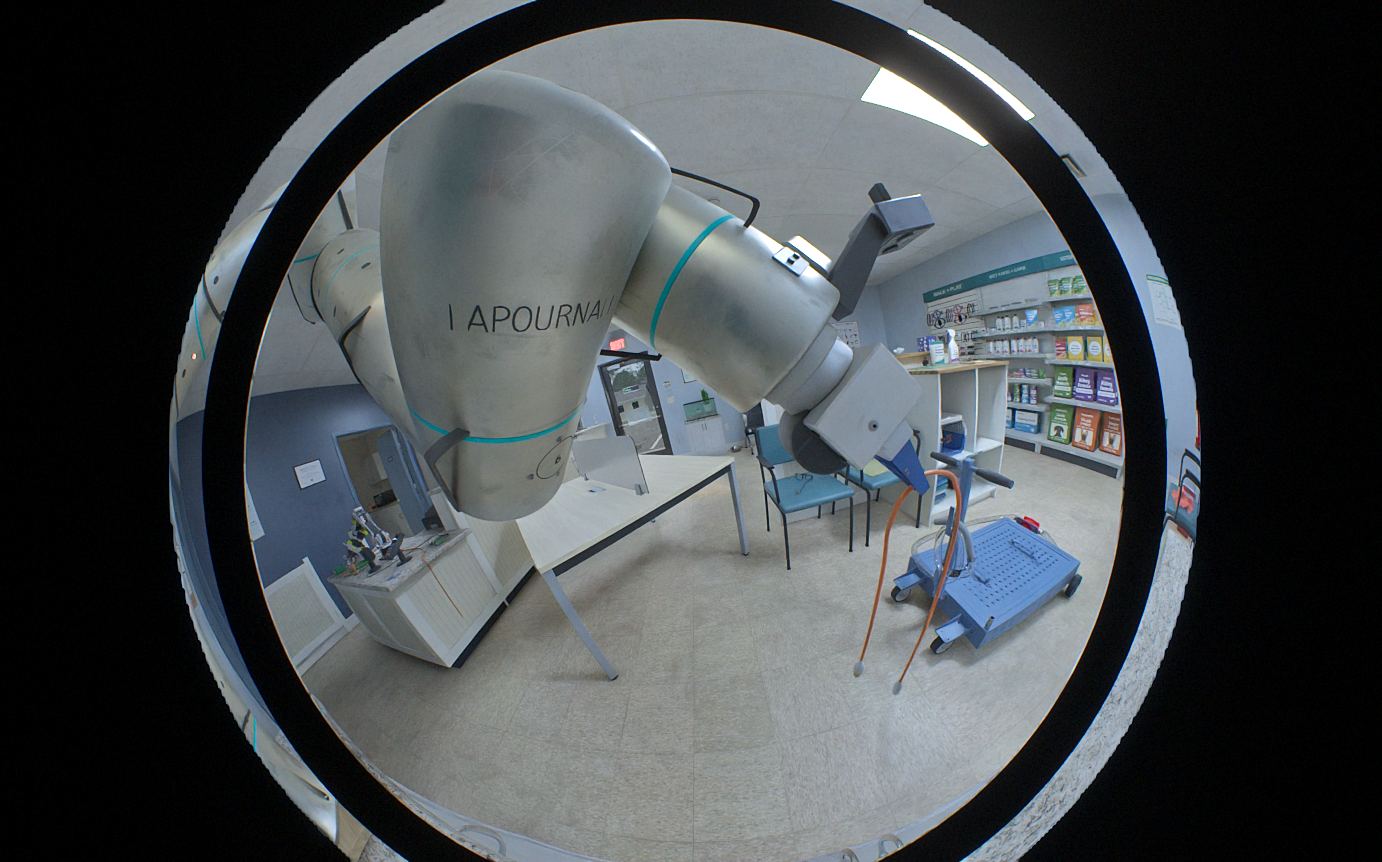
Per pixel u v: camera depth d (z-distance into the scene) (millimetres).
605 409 4484
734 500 1583
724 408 4429
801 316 97
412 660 1023
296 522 939
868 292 3681
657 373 4286
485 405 76
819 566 1387
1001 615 501
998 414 1125
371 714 539
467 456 91
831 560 1400
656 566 1822
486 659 1107
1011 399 1714
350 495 1615
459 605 1170
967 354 2303
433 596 1020
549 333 70
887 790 310
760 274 94
